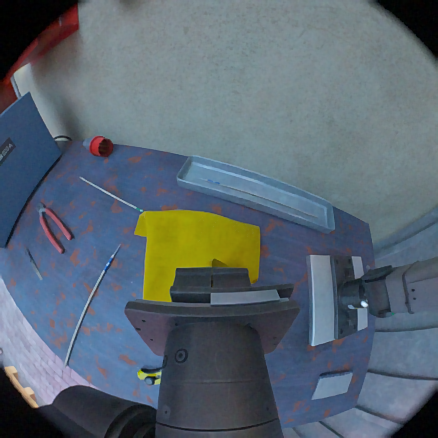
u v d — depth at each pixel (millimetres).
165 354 62
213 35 157
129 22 103
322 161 357
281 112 284
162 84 267
